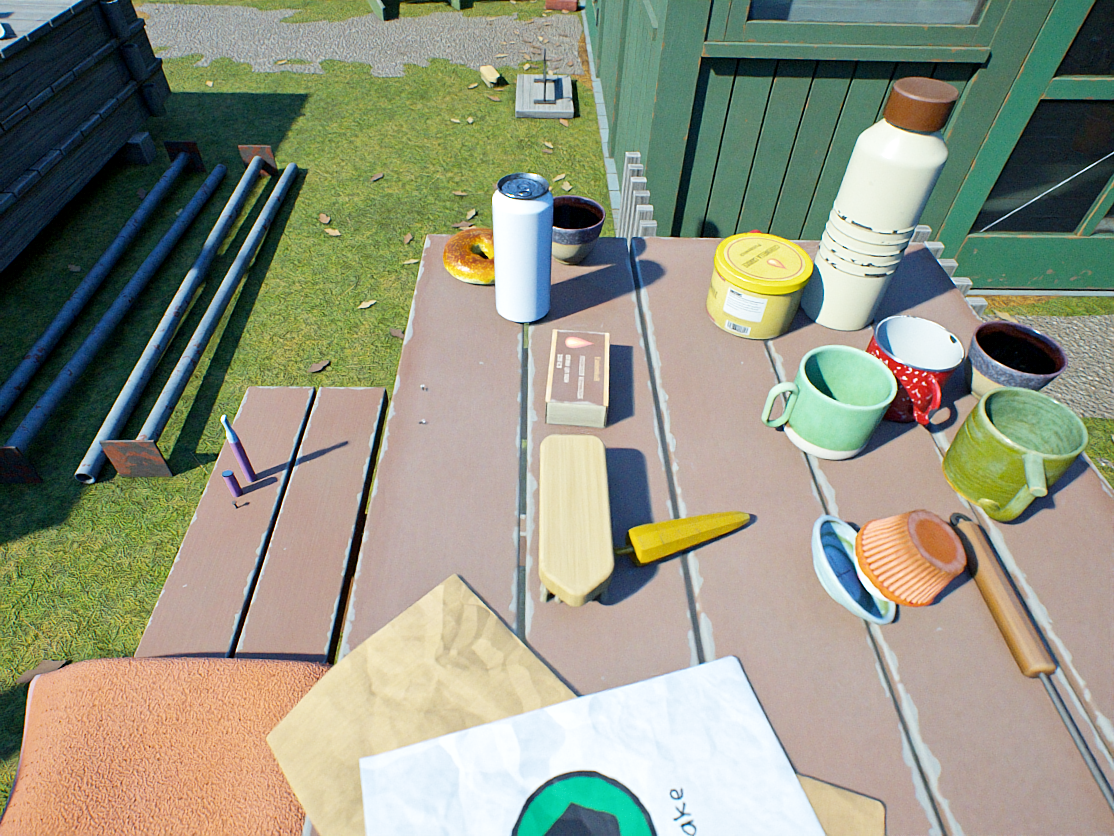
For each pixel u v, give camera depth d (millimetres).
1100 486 670
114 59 2499
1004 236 2036
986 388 716
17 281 2081
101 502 1513
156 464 1537
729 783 466
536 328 818
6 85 1992
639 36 2121
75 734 717
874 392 678
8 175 2012
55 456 1602
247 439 1079
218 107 3031
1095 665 541
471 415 713
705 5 1575
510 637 537
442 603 557
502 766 469
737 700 507
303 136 2844
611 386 750
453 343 793
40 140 2138
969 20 1681
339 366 1849
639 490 651
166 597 884
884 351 682
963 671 534
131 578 1383
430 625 543
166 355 1862
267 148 2512
